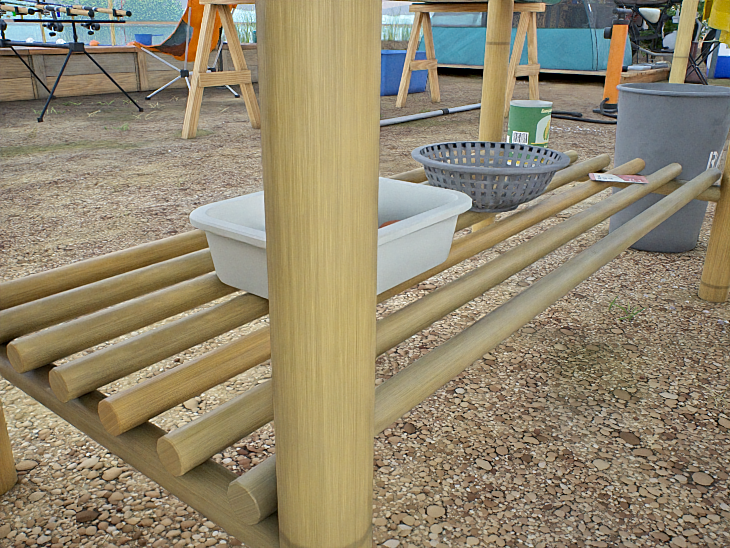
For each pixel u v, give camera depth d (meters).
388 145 2.959
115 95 4.886
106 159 2.595
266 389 0.483
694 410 0.929
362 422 0.332
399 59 5.003
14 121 3.561
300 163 0.276
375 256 0.312
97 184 2.186
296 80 0.264
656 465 0.811
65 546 0.677
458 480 0.781
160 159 2.606
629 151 1.545
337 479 0.334
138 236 1.663
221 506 0.418
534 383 0.995
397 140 3.091
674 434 0.874
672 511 0.734
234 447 0.838
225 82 3.150
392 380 0.497
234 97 4.832
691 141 1.462
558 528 0.708
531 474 0.793
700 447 0.847
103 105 4.289
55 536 0.690
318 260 0.291
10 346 0.551
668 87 1.654
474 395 0.961
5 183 2.194
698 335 1.156
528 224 0.947
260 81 0.278
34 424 0.882
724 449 0.844
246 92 3.291
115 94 4.955
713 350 1.103
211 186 2.181
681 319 1.219
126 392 0.477
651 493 0.763
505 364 1.051
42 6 3.779
